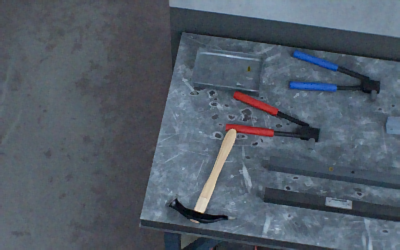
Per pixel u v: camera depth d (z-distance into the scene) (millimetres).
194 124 2649
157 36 3952
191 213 2468
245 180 2553
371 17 2637
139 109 3754
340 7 2624
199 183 2548
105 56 3895
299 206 2504
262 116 2664
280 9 2676
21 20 3997
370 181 2528
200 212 2474
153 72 3852
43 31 3965
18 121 3722
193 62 2765
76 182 3575
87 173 3596
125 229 3470
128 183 3574
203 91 2710
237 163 2581
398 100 2695
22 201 3531
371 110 2676
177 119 2658
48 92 3797
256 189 2538
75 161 3625
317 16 2674
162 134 2631
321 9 2646
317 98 2698
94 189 3559
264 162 2583
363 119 2660
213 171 2539
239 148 2607
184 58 2773
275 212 2501
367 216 2487
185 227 2487
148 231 3466
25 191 3554
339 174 2529
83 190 3557
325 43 2772
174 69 2751
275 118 2661
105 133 3693
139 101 3775
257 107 2665
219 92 2708
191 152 2600
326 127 2645
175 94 2704
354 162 2584
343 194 2531
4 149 3653
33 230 3466
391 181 2518
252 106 2682
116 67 3865
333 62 2767
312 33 2743
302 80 2731
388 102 2691
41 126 3710
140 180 3581
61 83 3821
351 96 2702
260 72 2740
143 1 4054
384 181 2518
